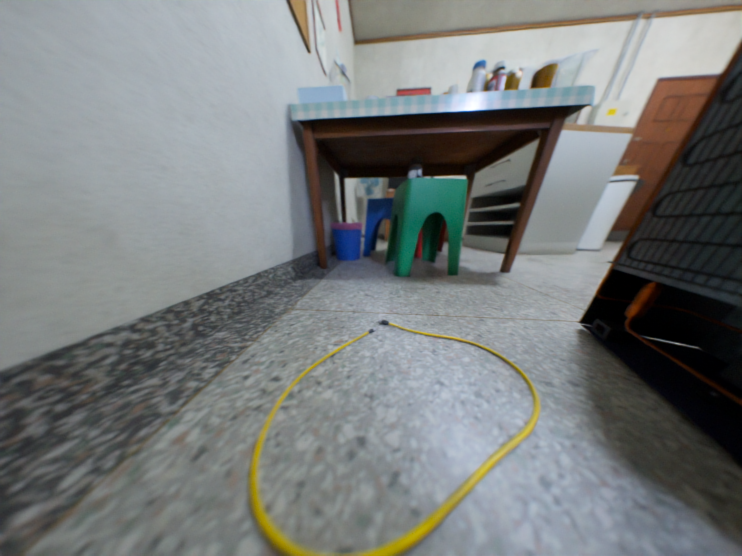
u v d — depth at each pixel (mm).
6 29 173
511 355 320
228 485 160
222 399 239
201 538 133
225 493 155
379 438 195
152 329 290
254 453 178
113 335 248
